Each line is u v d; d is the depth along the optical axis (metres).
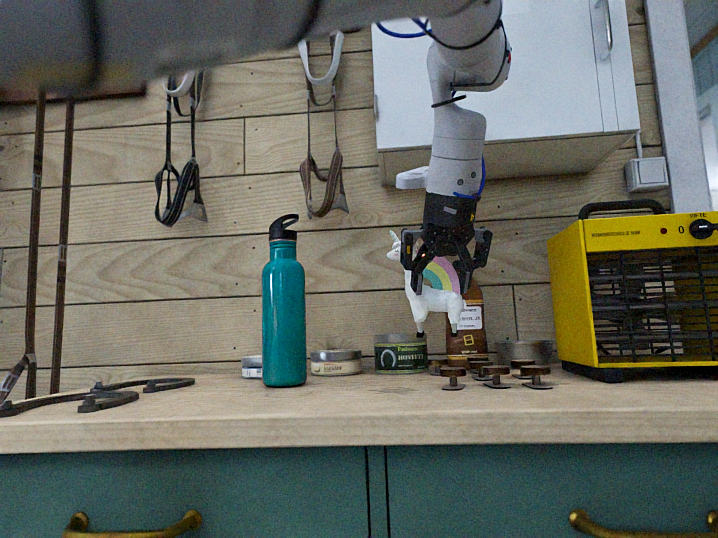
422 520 0.472
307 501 0.485
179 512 0.496
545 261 0.987
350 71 1.091
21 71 0.135
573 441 0.452
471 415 0.464
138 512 0.500
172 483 0.501
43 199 1.118
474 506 0.469
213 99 1.114
